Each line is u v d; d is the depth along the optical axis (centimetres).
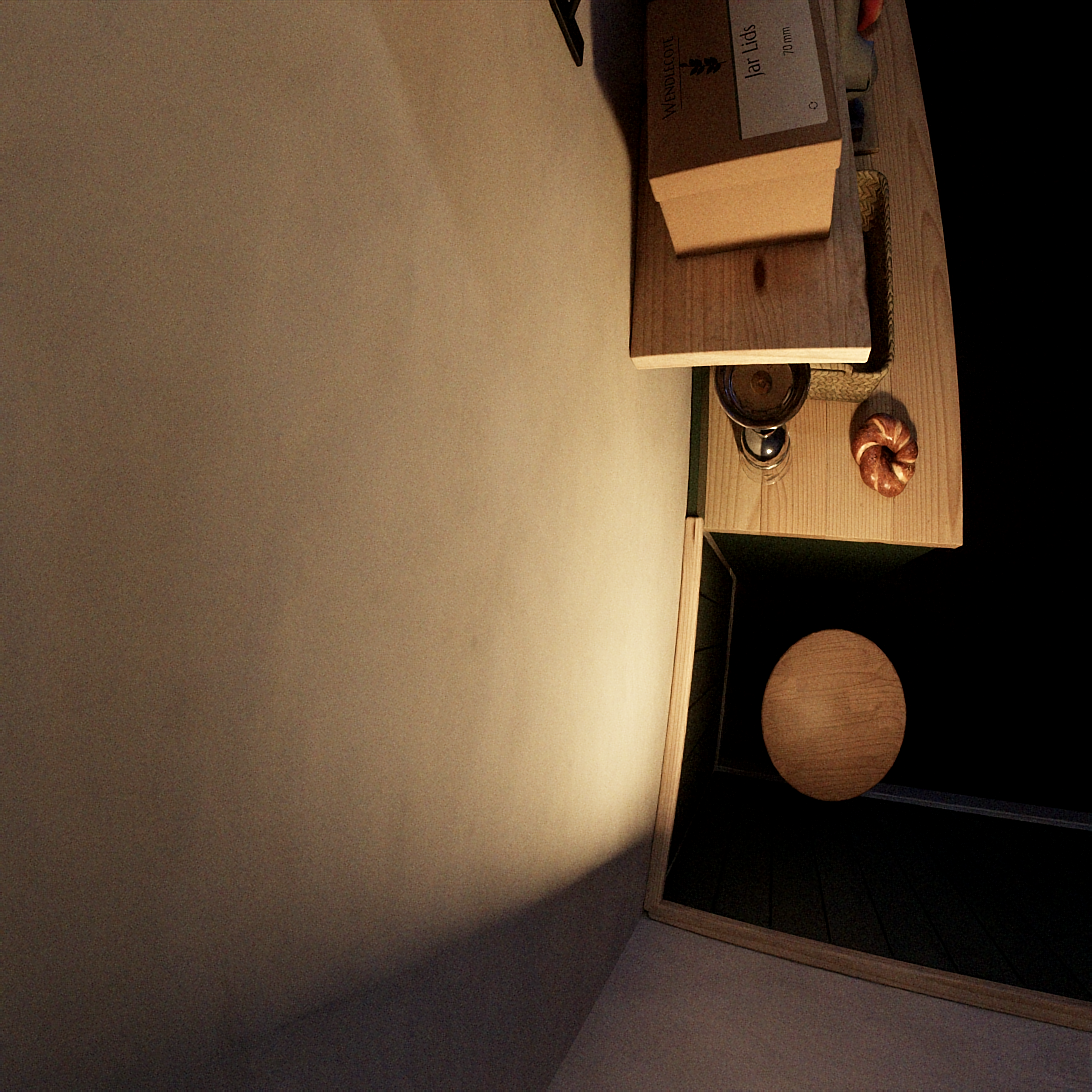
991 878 71.3
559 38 27.4
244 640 12.6
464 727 23.0
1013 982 44.6
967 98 128.1
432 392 19.6
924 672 126.9
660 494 55.8
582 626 35.9
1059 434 111.4
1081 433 108.1
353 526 16.3
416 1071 19.8
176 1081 9.9
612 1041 42.8
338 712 15.9
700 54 31.5
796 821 102.8
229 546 12.0
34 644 7.8
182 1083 10.0
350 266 15.0
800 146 27.3
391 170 16.0
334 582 15.6
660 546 57.0
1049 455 112.7
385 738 18.1
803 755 89.7
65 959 7.9
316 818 15.0
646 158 44.2
